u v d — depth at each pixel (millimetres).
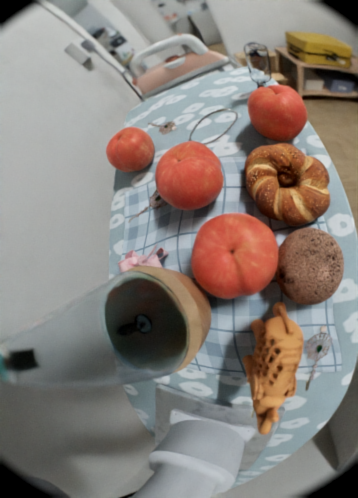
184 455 84
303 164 136
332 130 758
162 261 232
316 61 412
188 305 127
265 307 165
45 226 219
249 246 117
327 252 110
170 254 228
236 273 121
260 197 161
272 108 127
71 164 269
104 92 342
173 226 233
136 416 286
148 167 276
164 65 266
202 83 264
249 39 604
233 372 163
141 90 325
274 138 167
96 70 294
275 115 131
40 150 200
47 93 180
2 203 147
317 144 155
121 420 241
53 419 120
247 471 86
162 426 171
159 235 240
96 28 1167
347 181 711
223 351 175
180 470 66
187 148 156
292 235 135
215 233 131
